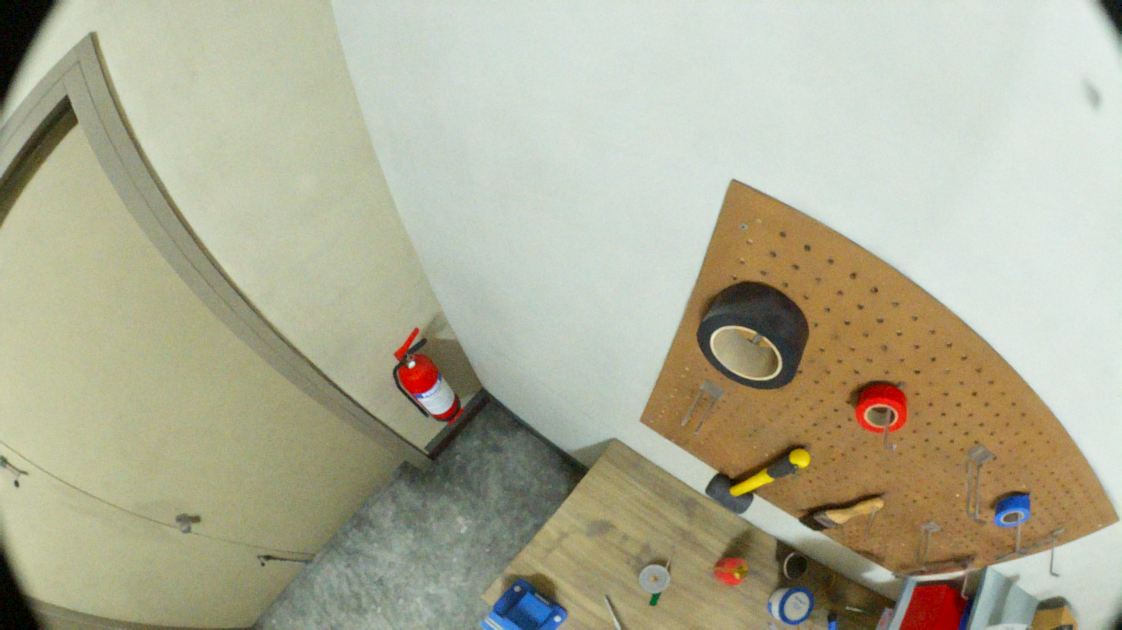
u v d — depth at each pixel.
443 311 1.304
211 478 0.715
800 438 0.438
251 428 0.845
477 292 0.920
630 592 0.753
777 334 0.288
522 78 0.349
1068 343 0.096
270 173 0.531
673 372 0.542
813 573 0.725
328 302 0.847
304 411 1.044
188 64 0.230
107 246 0.265
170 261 0.388
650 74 0.265
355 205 0.775
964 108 0.107
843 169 0.214
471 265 0.822
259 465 0.913
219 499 0.757
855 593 0.654
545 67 0.321
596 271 0.533
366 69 0.505
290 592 1.204
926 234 0.190
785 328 0.290
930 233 0.186
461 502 1.666
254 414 0.843
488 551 1.518
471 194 0.601
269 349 0.716
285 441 1.003
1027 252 0.115
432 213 0.764
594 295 0.581
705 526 0.853
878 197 0.206
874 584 0.619
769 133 0.239
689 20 0.204
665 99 0.276
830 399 0.354
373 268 0.932
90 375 0.265
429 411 1.334
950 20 0.071
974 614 0.205
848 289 0.259
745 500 0.625
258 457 0.901
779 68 0.192
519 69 0.341
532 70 0.333
